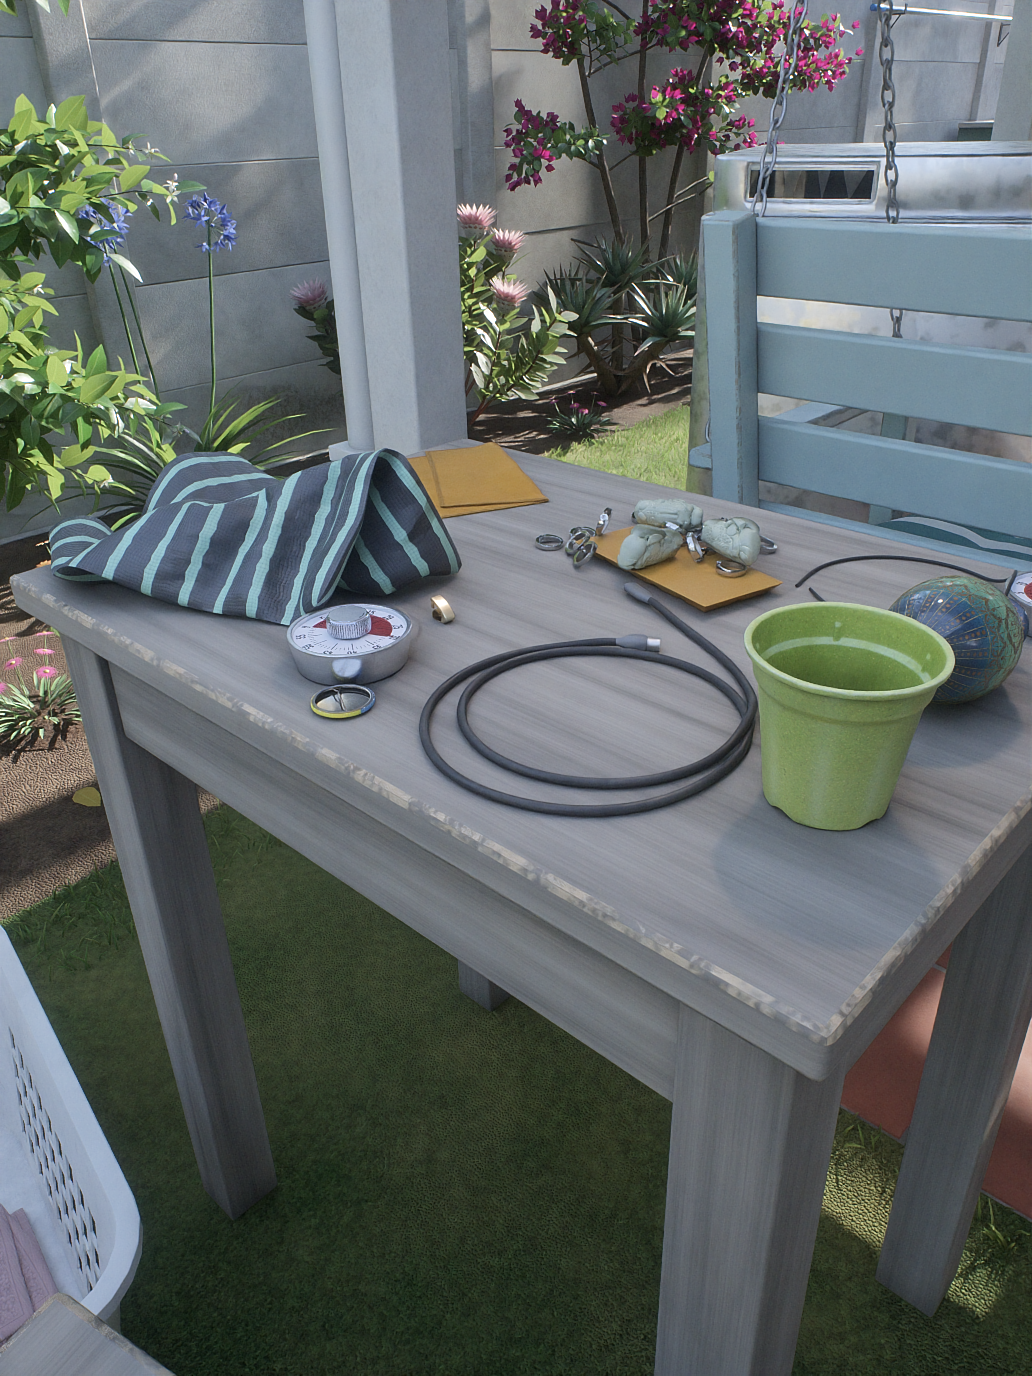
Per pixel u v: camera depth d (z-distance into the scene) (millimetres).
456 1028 1367
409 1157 1200
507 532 869
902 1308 1037
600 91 4212
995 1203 1133
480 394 3559
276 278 3403
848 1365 991
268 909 1582
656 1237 1108
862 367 1050
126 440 3154
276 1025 1379
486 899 567
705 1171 509
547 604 741
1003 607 568
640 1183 1164
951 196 1641
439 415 1416
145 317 3124
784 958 428
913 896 460
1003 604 570
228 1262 1095
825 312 1760
